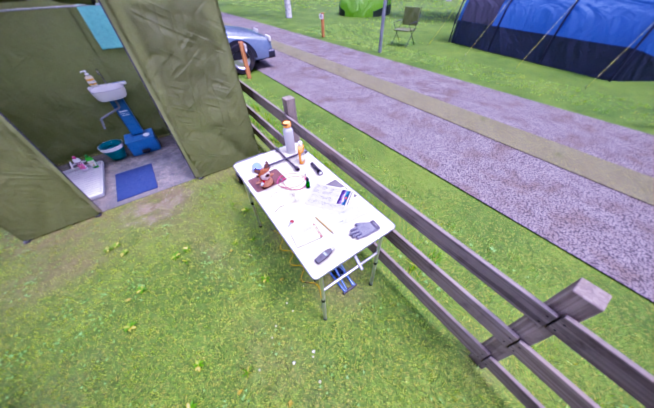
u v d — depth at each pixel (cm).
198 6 197.0
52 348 155.9
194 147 257.6
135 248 210.4
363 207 144.0
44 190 206.3
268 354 151.3
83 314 171.3
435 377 141.3
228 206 248.1
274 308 172.0
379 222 135.3
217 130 262.2
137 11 177.9
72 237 222.1
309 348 153.3
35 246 215.4
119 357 151.6
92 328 164.4
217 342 156.8
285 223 136.0
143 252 208.7
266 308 172.1
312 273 113.2
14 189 195.1
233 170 293.2
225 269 195.3
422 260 142.0
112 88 284.6
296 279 187.9
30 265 201.3
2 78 244.8
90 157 291.4
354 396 135.7
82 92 283.4
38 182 201.1
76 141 305.4
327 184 159.9
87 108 293.7
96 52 271.2
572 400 98.8
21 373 146.4
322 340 156.5
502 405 131.8
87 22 251.3
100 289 184.7
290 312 169.8
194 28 203.2
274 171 171.0
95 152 323.4
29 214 208.7
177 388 139.7
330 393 136.8
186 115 236.2
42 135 285.2
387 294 177.9
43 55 251.4
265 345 155.0
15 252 211.1
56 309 174.2
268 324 164.2
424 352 150.6
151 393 138.3
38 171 196.6
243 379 142.3
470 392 136.1
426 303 158.4
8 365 149.5
